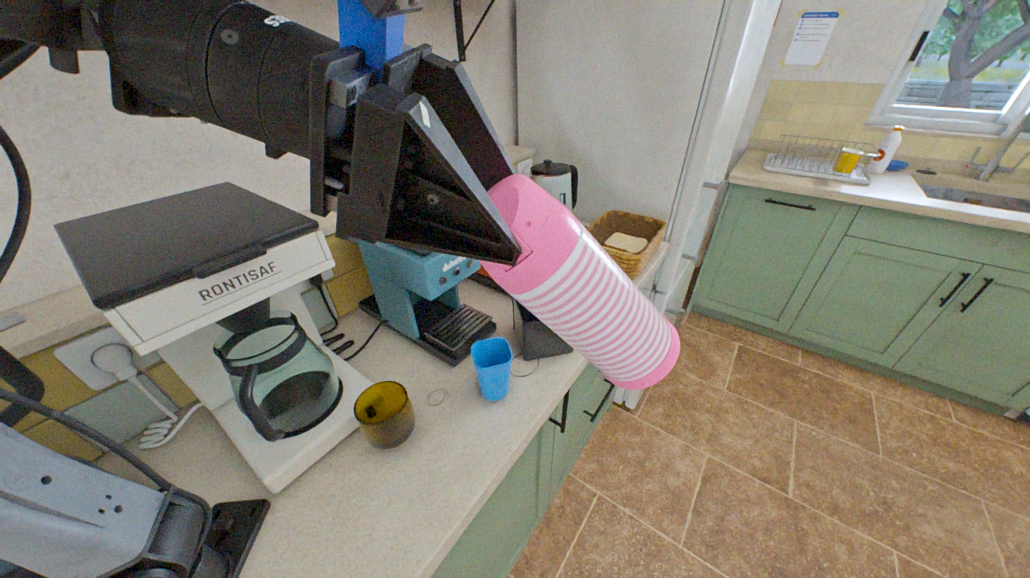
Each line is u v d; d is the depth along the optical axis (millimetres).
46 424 459
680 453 1439
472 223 184
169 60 144
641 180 1045
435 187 165
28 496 232
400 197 172
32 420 447
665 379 1763
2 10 118
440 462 507
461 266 615
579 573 1112
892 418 1550
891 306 1553
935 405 1600
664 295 1198
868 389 1685
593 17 910
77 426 271
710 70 830
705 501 1284
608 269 228
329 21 676
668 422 1560
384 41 151
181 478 491
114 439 525
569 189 1002
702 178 949
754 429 1522
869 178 1504
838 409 1596
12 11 119
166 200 451
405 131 137
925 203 1305
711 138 887
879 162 1593
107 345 479
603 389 1321
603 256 229
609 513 1257
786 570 1105
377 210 156
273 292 374
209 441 538
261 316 430
